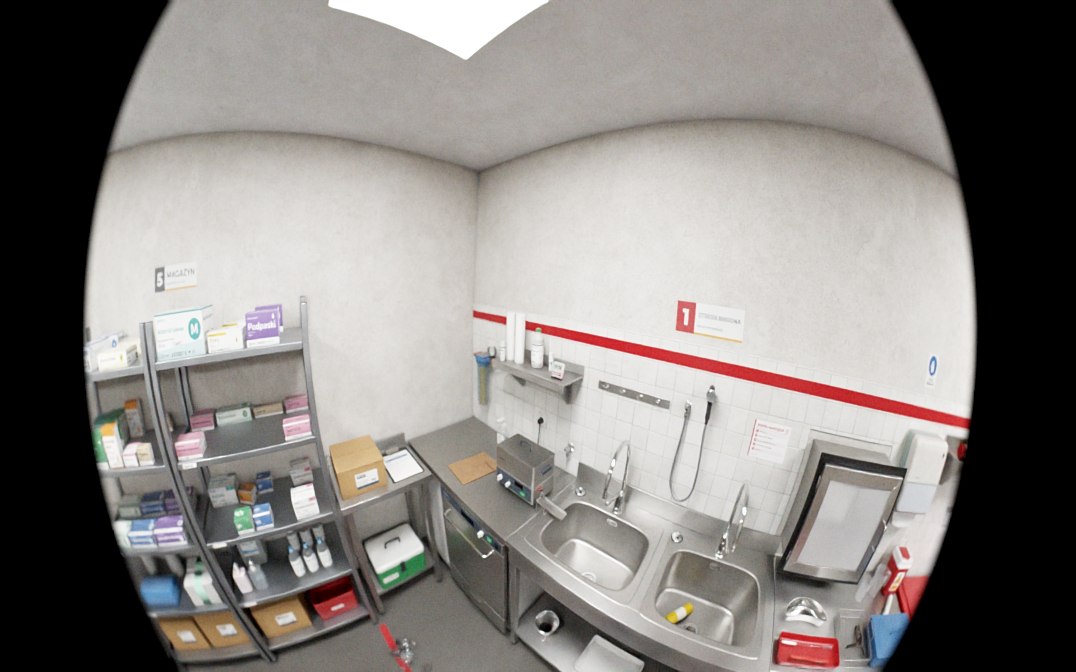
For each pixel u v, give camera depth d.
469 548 1.401
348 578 1.319
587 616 0.854
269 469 1.043
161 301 0.446
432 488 1.716
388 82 0.869
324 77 0.697
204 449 0.546
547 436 1.769
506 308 1.959
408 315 1.783
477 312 2.177
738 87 0.666
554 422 1.722
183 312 0.454
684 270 1.137
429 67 0.833
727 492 0.999
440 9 0.551
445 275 1.979
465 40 0.704
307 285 1.224
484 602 1.382
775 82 0.531
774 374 0.856
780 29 0.328
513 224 1.857
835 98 0.375
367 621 1.183
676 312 1.181
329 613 0.990
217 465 0.746
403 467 1.543
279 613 0.720
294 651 0.703
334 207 1.287
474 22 0.626
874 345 0.480
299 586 0.839
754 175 0.848
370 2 0.448
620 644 1.119
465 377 2.228
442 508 1.646
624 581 1.136
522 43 0.743
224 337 0.638
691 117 0.985
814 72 0.364
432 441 1.885
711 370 1.068
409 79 0.883
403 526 1.710
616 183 1.330
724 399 1.026
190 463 0.439
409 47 0.699
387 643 1.092
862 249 0.503
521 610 1.356
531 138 1.500
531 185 1.723
